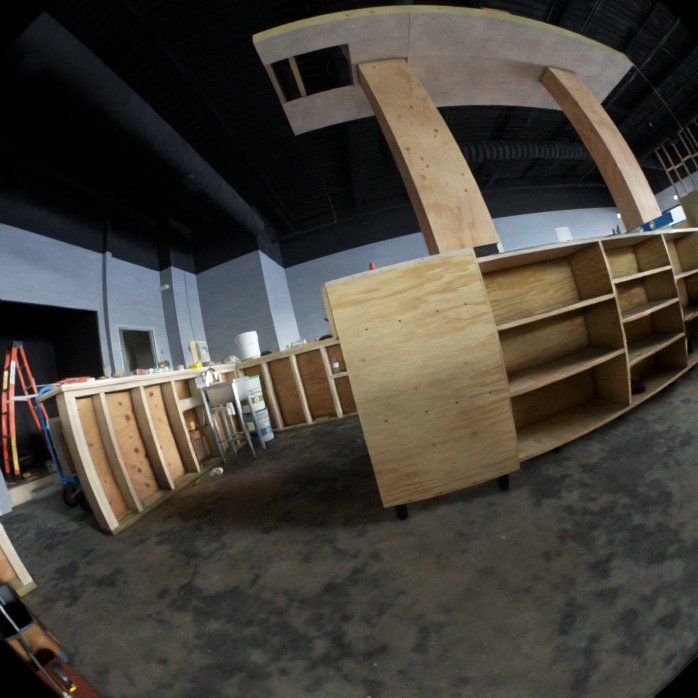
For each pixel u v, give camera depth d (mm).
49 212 2090
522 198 6768
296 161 4714
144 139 1981
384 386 1011
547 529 670
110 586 572
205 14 1176
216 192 3608
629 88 2046
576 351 1268
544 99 1720
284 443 2758
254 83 2585
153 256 4766
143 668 228
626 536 436
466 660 319
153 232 4800
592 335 1213
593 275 1091
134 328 4020
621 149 1205
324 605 622
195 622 508
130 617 437
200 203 5010
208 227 5698
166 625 458
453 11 870
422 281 999
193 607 583
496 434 975
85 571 606
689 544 220
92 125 1832
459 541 797
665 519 373
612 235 965
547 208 6696
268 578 779
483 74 1503
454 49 1242
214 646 416
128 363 4825
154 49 1313
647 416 945
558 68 1228
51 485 1592
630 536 425
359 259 7171
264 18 1526
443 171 1339
